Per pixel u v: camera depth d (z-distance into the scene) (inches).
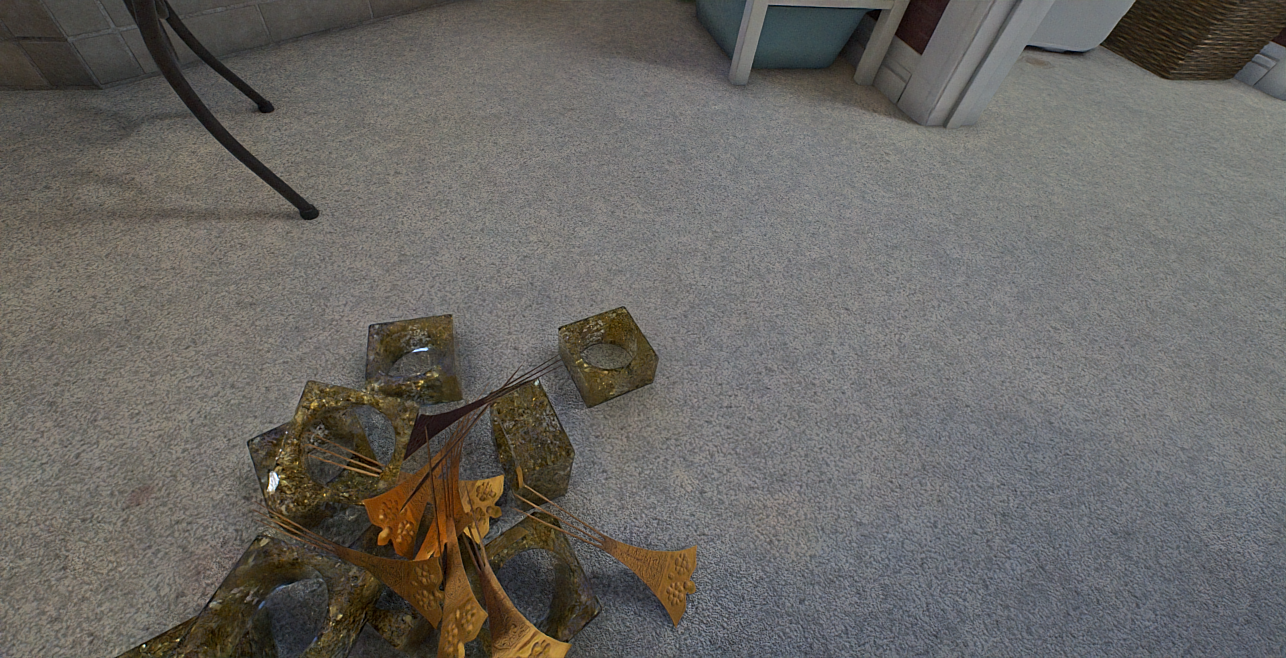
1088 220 33.58
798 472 19.55
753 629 15.91
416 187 28.30
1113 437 22.24
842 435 20.83
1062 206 34.37
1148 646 16.82
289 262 23.71
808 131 37.39
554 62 40.33
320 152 29.45
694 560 16.76
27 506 15.93
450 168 29.78
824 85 42.96
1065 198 35.10
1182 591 18.14
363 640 14.64
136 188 25.86
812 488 19.19
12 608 14.23
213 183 26.73
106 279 21.96
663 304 24.52
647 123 35.63
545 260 25.62
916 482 19.81
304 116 31.68
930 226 31.17
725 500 18.52
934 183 34.52
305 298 22.45
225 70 28.57
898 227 30.74
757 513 18.33
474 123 33.24
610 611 15.81
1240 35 50.65
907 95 40.73
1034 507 19.66
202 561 15.49
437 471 16.26
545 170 30.66
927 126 40.02
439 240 25.75
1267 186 39.66
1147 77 53.03
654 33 46.39
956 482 20.00
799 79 43.21
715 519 18.03
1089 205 34.84
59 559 15.11
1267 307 29.53
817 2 37.65
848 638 16.03
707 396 21.36
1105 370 24.83
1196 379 25.10
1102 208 34.77
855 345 24.13
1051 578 17.94
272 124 30.76
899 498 19.30
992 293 27.68
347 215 26.22
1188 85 52.81
